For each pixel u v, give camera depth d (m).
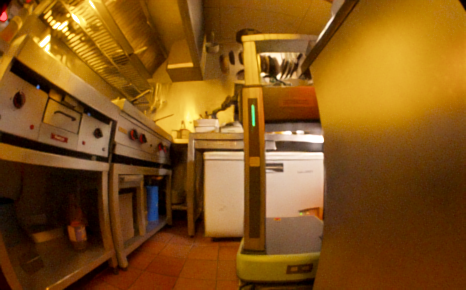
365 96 0.190
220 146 1.260
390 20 0.079
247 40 0.625
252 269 0.436
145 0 0.881
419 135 0.092
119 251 0.511
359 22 0.144
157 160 1.112
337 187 0.279
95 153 0.479
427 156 0.080
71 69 0.601
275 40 0.608
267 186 1.116
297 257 0.421
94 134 0.463
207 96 1.912
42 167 0.444
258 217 0.496
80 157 0.866
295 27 1.630
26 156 0.128
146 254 0.737
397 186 0.129
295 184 1.132
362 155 0.210
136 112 0.765
